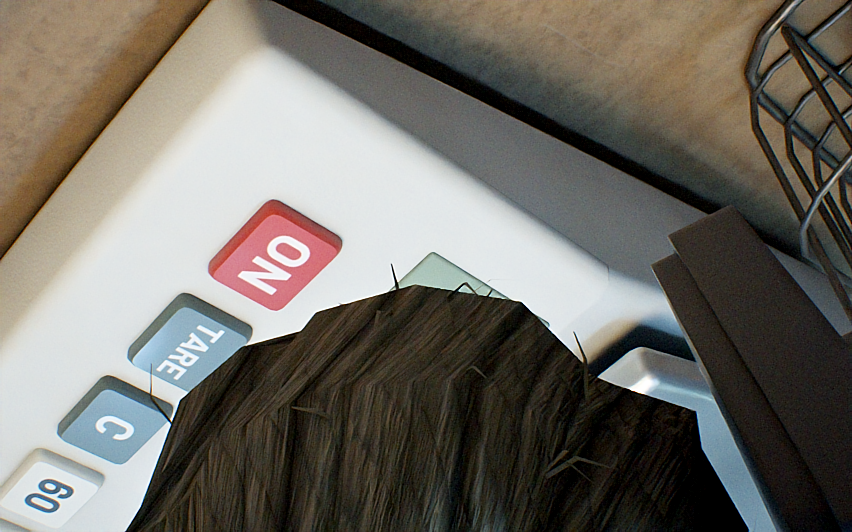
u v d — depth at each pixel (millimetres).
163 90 242
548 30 299
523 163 281
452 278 264
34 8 235
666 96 340
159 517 82
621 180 330
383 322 80
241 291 256
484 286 267
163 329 260
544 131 309
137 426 280
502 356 79
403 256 259
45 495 293
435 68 295
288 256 251
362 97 239
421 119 254
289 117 232
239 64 226
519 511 70
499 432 72
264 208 244
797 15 332
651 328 297
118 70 257
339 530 67
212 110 230
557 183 289
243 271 252
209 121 231
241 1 233
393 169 244
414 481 68
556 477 73
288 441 72
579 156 316
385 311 82
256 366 86
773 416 59
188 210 244
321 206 248
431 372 74
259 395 79
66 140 267
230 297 261
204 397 89
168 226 246
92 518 306
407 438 70
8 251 273
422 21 280
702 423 307
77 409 276
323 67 235
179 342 263
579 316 278
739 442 72
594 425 78
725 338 69
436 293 84
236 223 248
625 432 78
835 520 51
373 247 257
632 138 350
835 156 404
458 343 78
